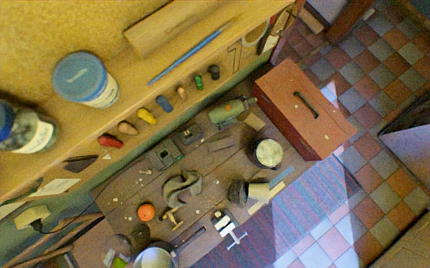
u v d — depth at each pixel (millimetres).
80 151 539
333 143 756
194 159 909
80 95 270
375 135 1726
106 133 548
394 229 1579
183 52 348
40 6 228
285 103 788
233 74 798
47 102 333
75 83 274
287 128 833
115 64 346
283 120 816
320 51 1888
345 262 1538
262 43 683
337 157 1694
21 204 603
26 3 218
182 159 910
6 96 288
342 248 1557
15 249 899
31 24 236
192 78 605
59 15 247
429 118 1362
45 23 244
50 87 321
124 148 589
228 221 845
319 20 1897
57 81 275
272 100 792
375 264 1452
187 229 852
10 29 228
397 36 1909
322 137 761
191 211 866
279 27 706
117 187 889
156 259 827
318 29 1891
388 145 1647
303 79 808
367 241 1564
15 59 256
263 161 731
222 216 807
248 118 931
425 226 1455
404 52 1876
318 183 1648
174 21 321
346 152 1701
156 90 336
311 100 790
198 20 355
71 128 324
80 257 1144
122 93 335
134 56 348
